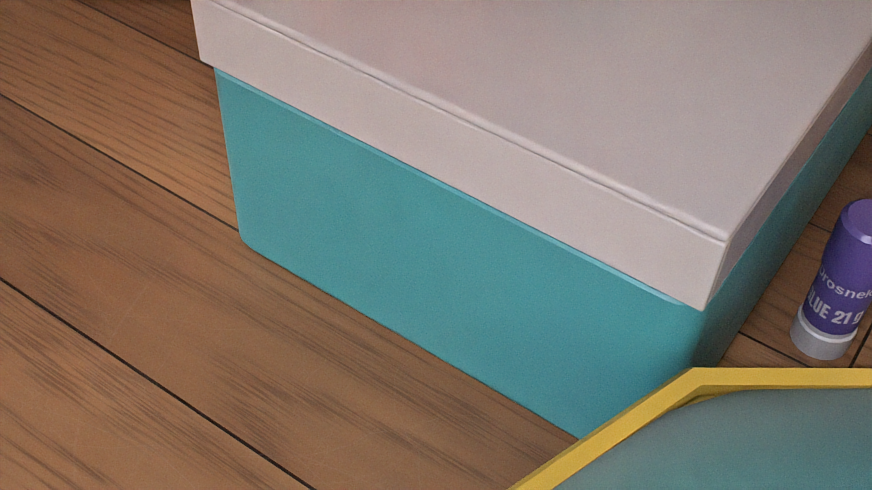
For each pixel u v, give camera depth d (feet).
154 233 1.520
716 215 0.955
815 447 0.990
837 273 1.295
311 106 1.192
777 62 1.127
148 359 1.361
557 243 1.085
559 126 1.036
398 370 1.364
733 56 1.131
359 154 1.193
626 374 1.147
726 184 0.986
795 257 1.538
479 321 1.255
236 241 1.515
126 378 1.338
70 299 1.427
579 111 1.054
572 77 1.093
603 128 1.037
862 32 1.174
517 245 1.123
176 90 1.755
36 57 1.803
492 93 1.069
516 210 1.089
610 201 0.999
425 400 1.333
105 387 1.327
